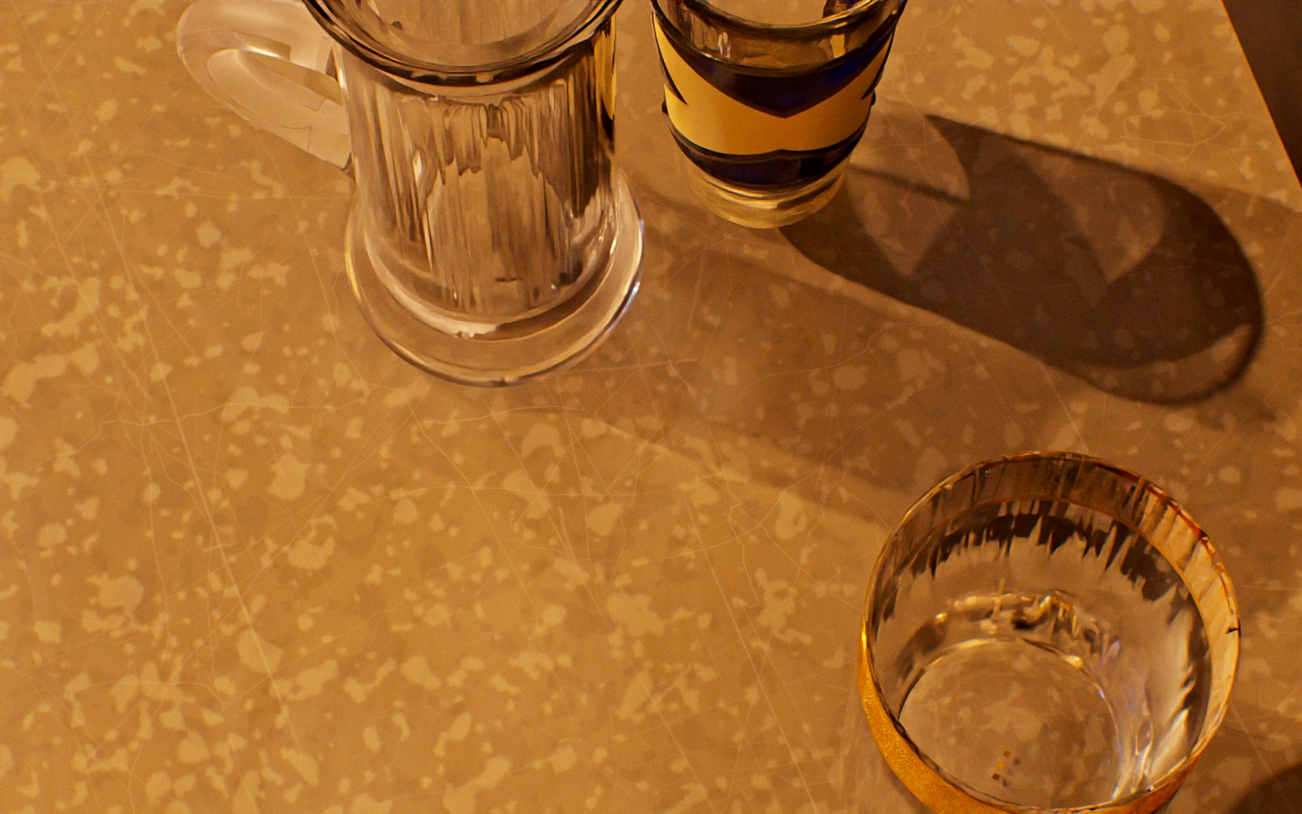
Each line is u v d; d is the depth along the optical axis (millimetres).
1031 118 560
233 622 534
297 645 533
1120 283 551
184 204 556
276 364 547
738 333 549
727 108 507
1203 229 554
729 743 528
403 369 547
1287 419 544
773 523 539
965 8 566
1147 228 554
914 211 555
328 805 525
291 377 546
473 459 542
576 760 527
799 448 543
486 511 540
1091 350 548
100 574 536
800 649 533
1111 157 558
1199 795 526
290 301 550
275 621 534
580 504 540
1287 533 538
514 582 536
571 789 526
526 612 534
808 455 542
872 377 546
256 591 535
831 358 547
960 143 559
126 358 547
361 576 536
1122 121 560
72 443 543
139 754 527
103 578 536
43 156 558
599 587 536
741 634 533
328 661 532
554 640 533
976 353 548
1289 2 500
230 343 548
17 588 536
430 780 526
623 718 529
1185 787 526
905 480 541
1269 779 526
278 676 531
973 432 544
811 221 555
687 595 535
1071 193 556
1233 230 554
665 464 542
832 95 502
